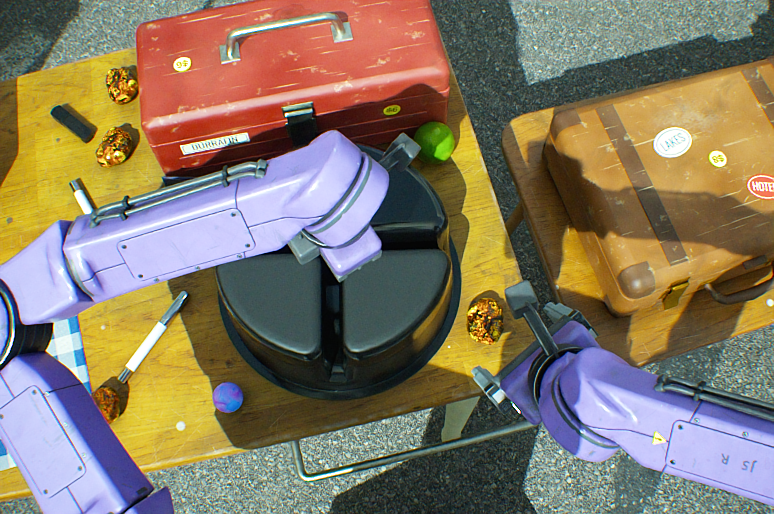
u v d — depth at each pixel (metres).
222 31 1.009
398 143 0.748
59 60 2.082
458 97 1.144
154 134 0.970
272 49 0.997
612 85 2.045
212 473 1.672
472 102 2.022
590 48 2.090
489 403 1.732
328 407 0.975
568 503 1.648
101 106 1.141
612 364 0.665
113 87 1.121
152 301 1.026
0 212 1.076
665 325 1.328
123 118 1.133
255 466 1.678
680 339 1.318
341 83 0.978
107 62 1.171
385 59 0.990
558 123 1.312
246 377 0.989
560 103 2.022
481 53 2.080
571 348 0.717
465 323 1.016
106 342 1.005
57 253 0.661
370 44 0.999
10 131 1.127
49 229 0.668
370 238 0.751
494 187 1.930
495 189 1.928
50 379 0.675
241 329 0.910
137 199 0.676
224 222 0.653
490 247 1.056
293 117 0.987
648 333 1.322
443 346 1.005
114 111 1.137
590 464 1.679
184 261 0.672
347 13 1.018
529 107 2.017
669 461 0.613
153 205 0.665
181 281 1.037
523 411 0.749
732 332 1.322
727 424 0.584
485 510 1.644
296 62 0.989
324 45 0.999
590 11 2.138
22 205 1.080
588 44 2.095
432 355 0.997
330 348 0.936
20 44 2.106
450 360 0.998
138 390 0.981
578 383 0.633
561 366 0.698
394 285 0.901
